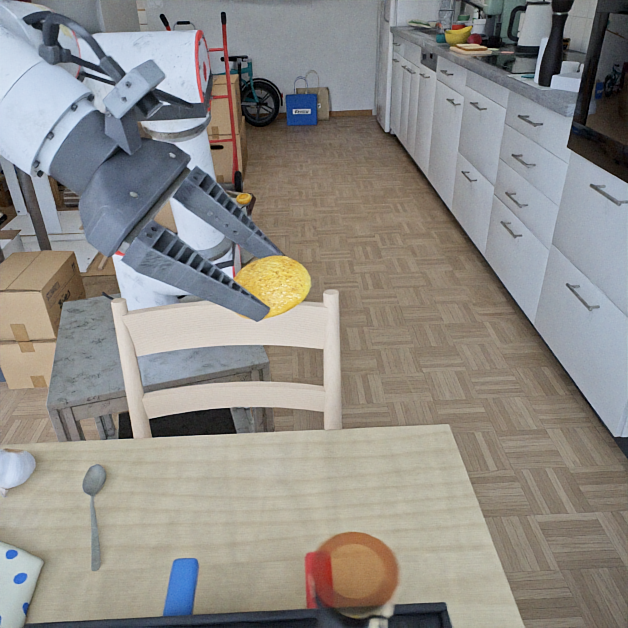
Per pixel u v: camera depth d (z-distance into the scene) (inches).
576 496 60.16
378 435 27.43
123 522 23.40
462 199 114.07
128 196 15.34
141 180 16.20
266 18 209.66
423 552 21.81
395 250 115.34
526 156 82.12
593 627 48.15
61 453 26.96
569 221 70.14
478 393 75.33
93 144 15.62
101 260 114.54
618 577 52.04
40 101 14.87
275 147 189.18
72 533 23.00
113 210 14.70
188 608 18.13
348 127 211.63
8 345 75.15
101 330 49.52
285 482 25.03
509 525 57.23
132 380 35.96
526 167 78.97
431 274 105.65
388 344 85.92
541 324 79.51
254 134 206.09
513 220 88.02
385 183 152.96
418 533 22.56
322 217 132.41
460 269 107.12
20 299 71.64
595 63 61.40
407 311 94.23
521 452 65.87
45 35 15.08
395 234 122.50
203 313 35.35
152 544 22.45
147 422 37.67
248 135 205.00
